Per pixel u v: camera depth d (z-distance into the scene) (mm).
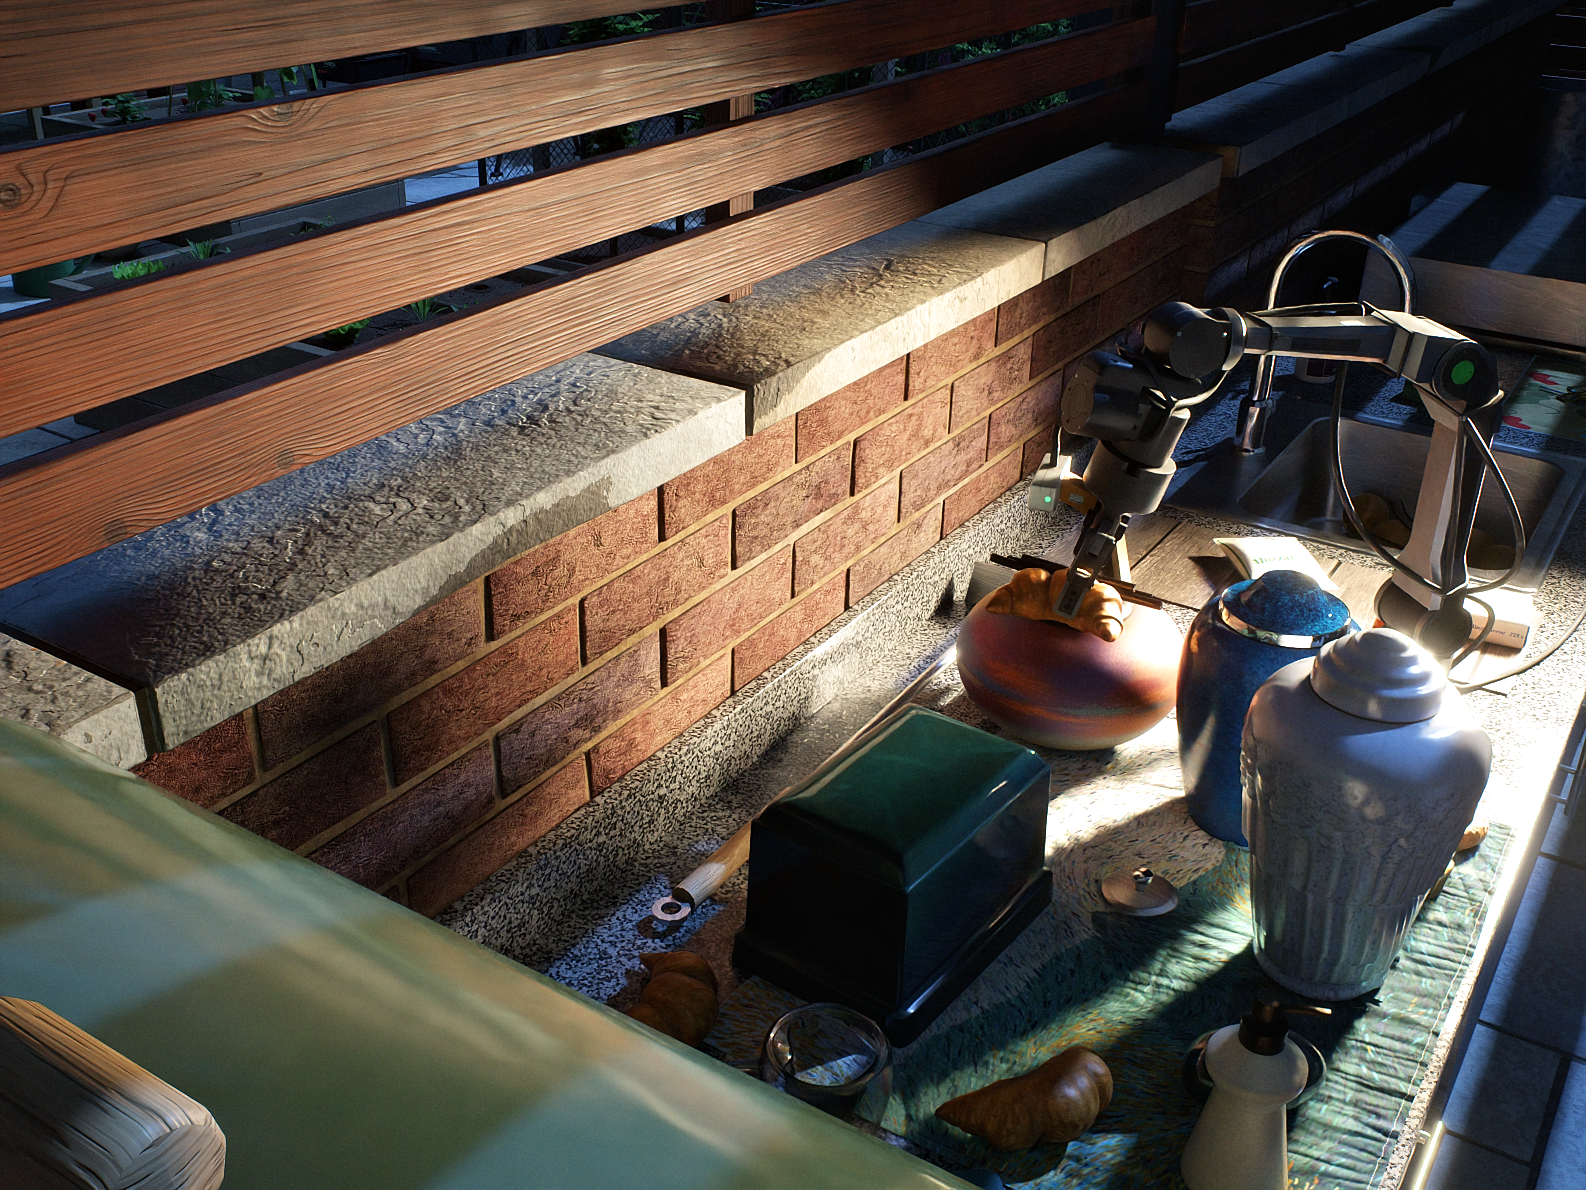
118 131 949
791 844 1254
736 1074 626
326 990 561
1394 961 1343
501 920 1302
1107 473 1453
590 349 1387
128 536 1029
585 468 1231
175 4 956
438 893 1260
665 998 1222
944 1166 1141
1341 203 3156
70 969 537
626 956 1340
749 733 1582
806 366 1474
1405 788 1160
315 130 1071
